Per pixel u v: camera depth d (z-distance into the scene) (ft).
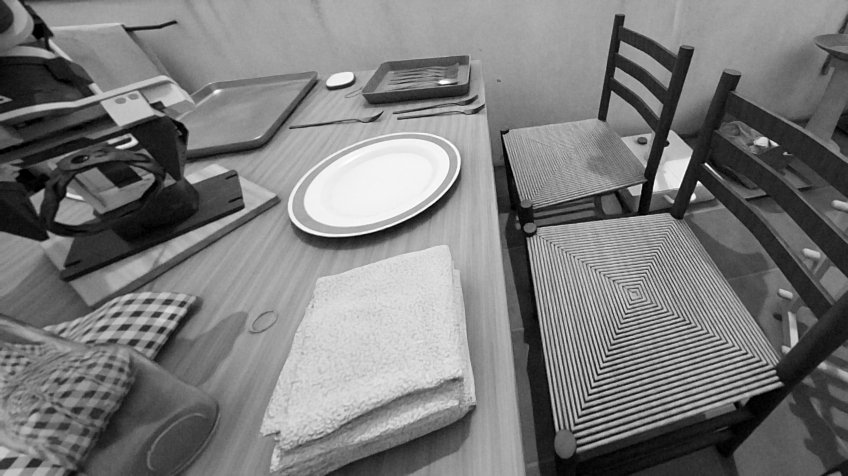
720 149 2.246
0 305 1.330
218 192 1.770
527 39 4.531
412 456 0.912
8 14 0.812
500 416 0.981
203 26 3.678
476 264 1.430
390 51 4.238
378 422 0.845
